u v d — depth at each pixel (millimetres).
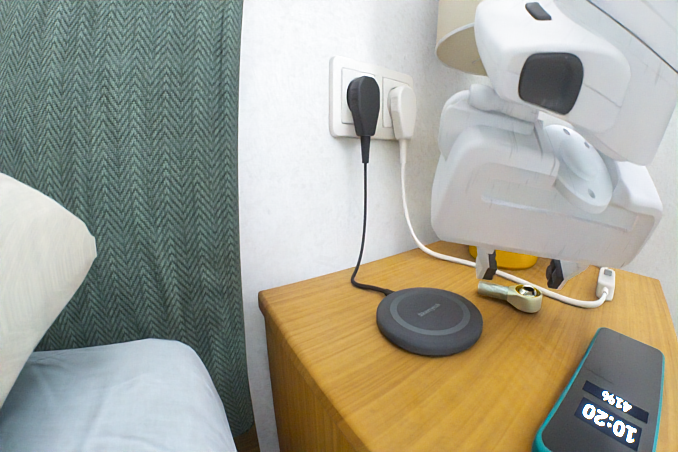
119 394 85
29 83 90
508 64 95
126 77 143
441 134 157
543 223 155
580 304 206
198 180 189
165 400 96
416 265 354
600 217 139
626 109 74
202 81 182
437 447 114
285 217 313
